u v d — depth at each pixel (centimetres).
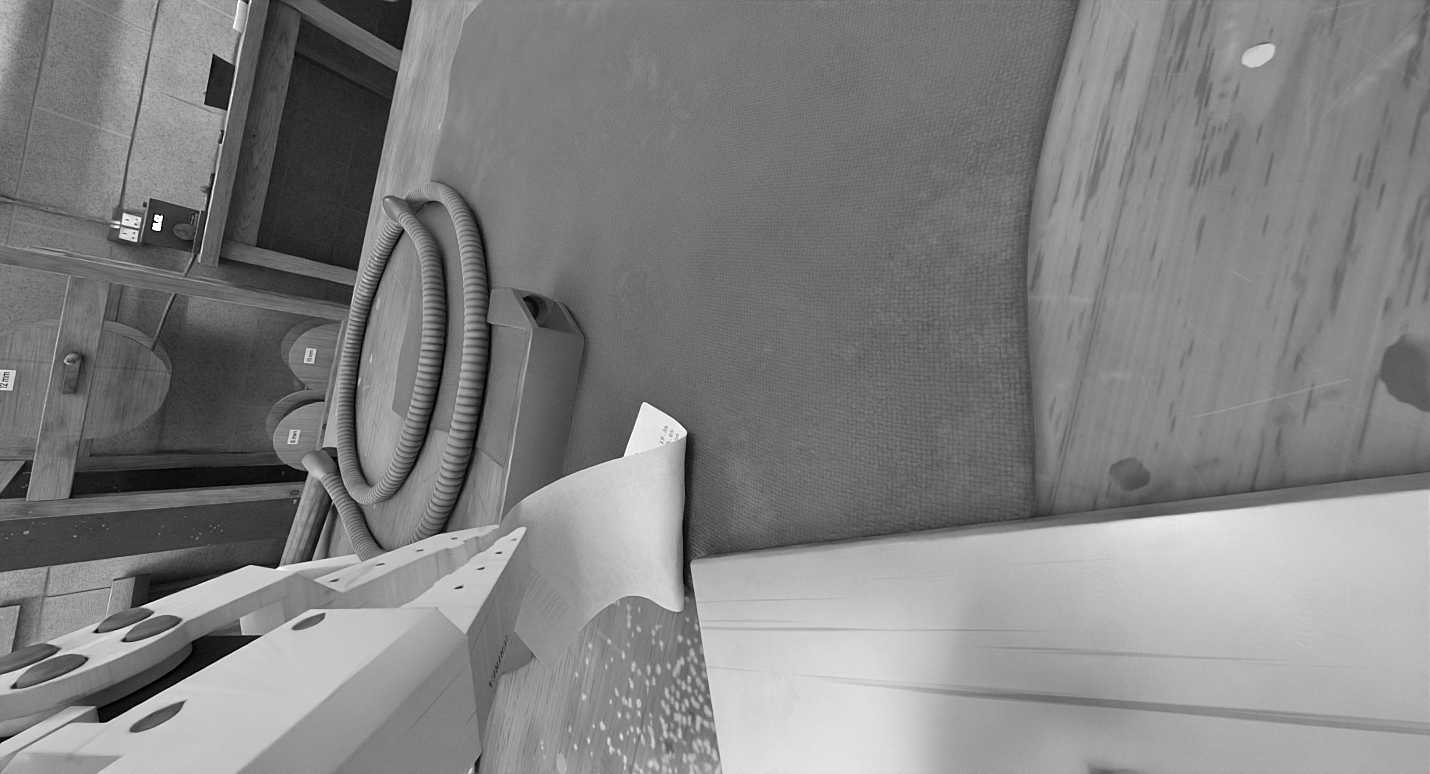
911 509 11.4
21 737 5.9
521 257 26.0
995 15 11.6
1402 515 6.4
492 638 9.8
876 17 13.8
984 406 10.7
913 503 11.4
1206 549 7.5
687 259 17.3
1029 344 10.2
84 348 147.2
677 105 19.2
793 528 13.3
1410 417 7.1
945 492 11.0
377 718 6.3
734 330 15.7
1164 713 7.6
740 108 16.8
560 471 20.7
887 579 10.6
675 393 17.2
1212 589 7.4
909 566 10.3
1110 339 9.5
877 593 10.7
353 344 45.7
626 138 21.3
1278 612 7.0
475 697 8.3
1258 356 8.2
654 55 20.7
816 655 11.5
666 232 18.5
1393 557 6.4
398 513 34.2
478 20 36.2
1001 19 11.5
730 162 16.8
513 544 12.9
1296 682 6.8
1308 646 6.8
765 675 12.3
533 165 26.9
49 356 148.6
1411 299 7.2
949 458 11.0
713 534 15.1
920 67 12.7
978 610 9.4
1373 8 7.8
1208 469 8.4
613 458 18.9
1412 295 7.2
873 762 10.3
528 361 18.7
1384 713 6.3
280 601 9.0
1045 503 9.8
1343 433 7.5
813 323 13.7
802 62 15.3
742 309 15.5
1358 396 7.4
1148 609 7.9
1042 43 10.9
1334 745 6.5
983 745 9.1
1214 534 7.5
